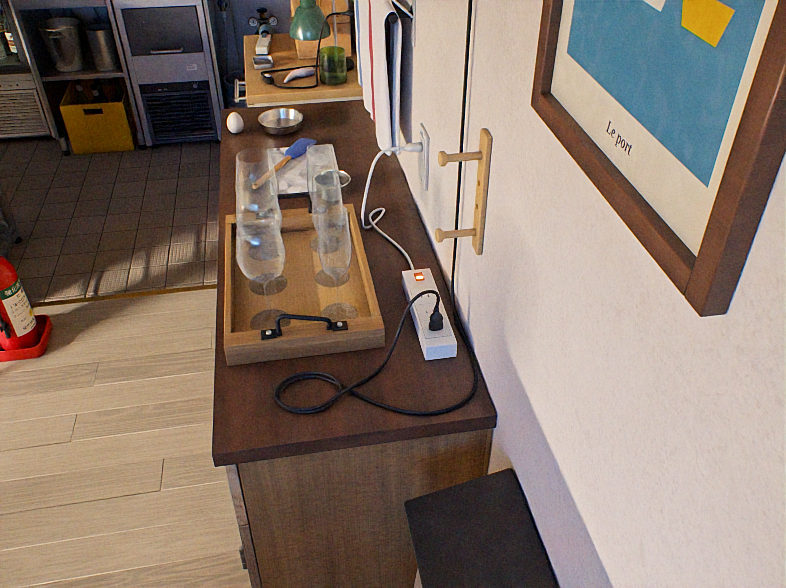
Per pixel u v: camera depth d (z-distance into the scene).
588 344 0.752
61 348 2.605
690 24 0.499
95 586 1.883
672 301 0.576
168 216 3.310
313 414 1.140
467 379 1.200
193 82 3.648
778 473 0.471
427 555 1.005
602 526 0.770
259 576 1.314
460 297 1.309
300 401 1.162
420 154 1.492
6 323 2.487
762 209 0.454
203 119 3.780
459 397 1.168
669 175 0.545
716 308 0.500
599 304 0.714
